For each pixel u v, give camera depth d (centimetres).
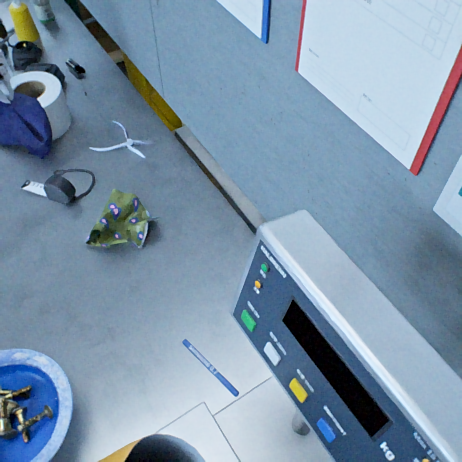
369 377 41.5
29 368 84.7
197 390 90.3
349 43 56.4
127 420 87.2
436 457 37.7
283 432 82.0
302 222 50.2
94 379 91.4
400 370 40.7
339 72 60.2
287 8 64.7
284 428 82.4
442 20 44.6
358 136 64.0
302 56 65.2
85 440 85.3
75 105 135.1
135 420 87.2
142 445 55.8
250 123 89.0
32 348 94.8
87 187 118.2
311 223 50.4
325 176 75.2
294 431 82.1
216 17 82.1
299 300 46.6
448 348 67.9
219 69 89.9
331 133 68.8
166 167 122.0
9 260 106.3
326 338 44.8
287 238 48.2
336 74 60.9
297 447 80.7
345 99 61.5
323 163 74.1
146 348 94.9
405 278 69.2
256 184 98.9
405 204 62.0
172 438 51.2
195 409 79.6
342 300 44.4
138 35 119.4
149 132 129.1
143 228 107.1
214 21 83.4
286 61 70.4
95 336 96.3
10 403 80.7
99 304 100.3
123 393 90.0
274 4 66.7
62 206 114.8
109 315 98.9
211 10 82.5
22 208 114.4
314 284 45.1
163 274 104.4
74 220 112.5
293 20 64.7
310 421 51.2
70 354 94.2
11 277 103.8
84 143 126.7
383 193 64.8
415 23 47.3
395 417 40.3
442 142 52.2
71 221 112.3
